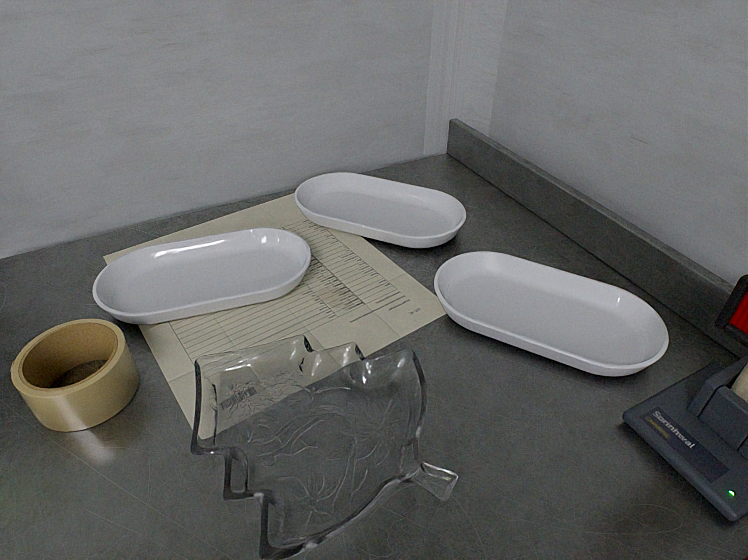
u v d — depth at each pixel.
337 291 0.582
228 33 0.655
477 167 0.804
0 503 0.382
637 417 0.429
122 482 0.398
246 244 0.631
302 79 0.736
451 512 0.381
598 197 0.686
